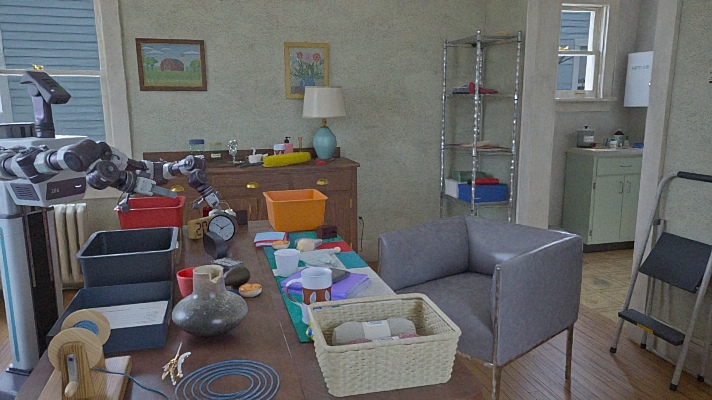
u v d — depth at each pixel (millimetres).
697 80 2637
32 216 2222
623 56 4952
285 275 1866
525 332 2297
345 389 1145
